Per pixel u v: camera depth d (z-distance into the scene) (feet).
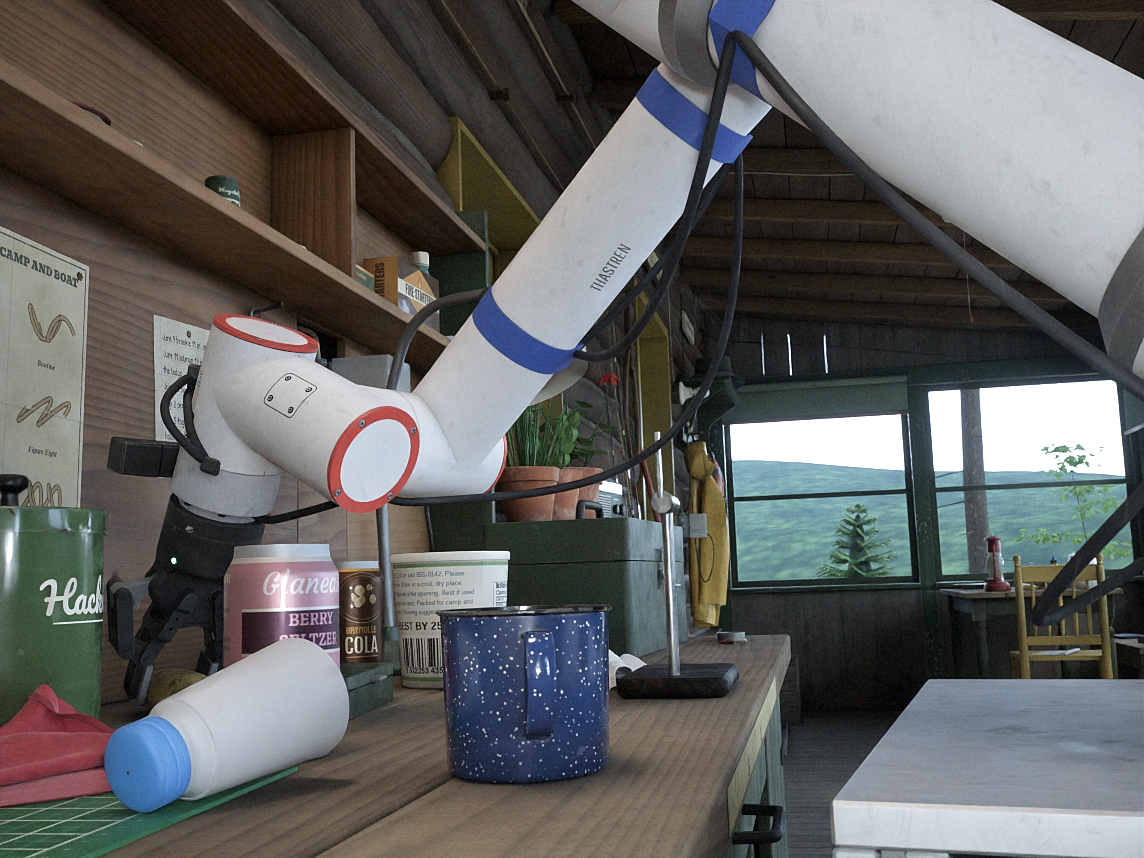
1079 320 21.397
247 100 4.228
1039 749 1.630
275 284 4.252
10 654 2.335
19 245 3.054
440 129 7.245
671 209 2.571
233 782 1.695
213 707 1.671
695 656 4.451
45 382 3.125
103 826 1.529
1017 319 21.636
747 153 14.604
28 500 3.029
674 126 2.467
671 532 3.075
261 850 1.393
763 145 14.516
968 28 1.635
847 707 23.360
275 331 2.848
